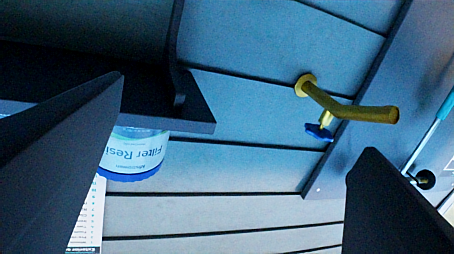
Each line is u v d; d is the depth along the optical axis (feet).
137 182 1.813
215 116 1.712
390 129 2.224
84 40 1.255
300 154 2.135
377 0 1.616
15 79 0.847
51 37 1.199
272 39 1.542
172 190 1.960
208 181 2.013
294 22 1.516
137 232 2.088
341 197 2.557
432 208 0.169
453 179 3.359
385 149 2.361
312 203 2.592
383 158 0.218
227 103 1.677
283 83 1.754
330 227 2.983
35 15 1.121
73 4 1.148
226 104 1.680
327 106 1.516
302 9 1.482
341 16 1.616
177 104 1.003
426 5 1.641
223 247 2.542
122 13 1.236
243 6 1.381
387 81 1.900
